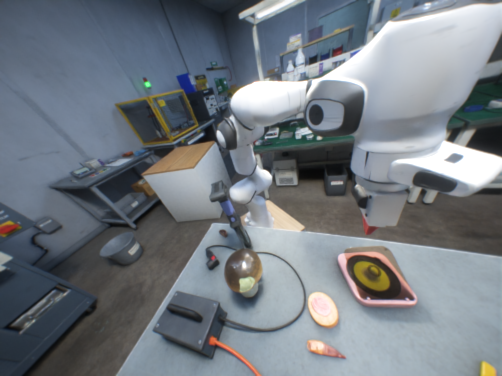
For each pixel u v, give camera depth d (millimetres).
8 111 1872
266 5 1352
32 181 1963
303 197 2030
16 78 1929
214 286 615
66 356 1317
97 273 1847
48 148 2060
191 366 471
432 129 200
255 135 603
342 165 1947
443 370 391
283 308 513
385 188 257
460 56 163
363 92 212
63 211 2146
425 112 187
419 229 1422
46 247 2048
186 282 655
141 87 3020
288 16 5169
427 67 170
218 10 5311
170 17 3711
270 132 1889
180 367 475
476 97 1411
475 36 158
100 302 1569
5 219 1088
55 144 2104
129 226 2403
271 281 580
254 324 500
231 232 806
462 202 1552
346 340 439
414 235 1389
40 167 2008
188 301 516
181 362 482
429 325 439
